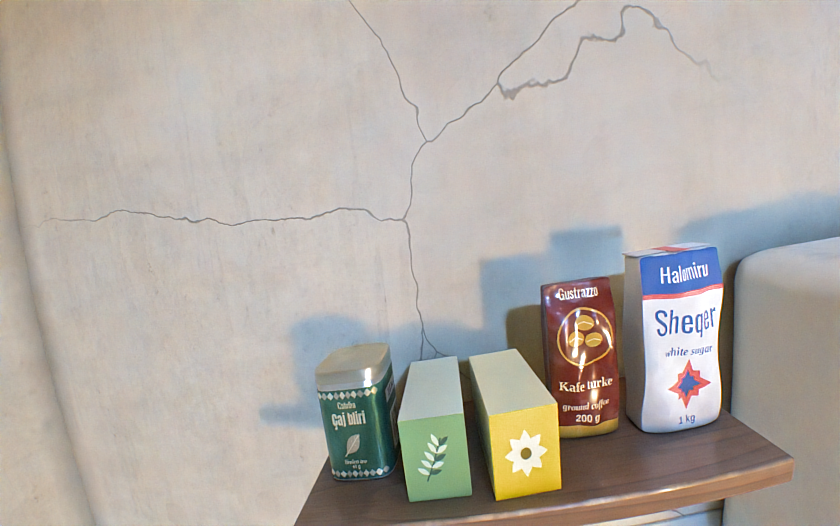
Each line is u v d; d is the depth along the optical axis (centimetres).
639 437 32.8
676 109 39.9
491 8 40.0
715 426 31.5
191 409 50.3
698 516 46.8
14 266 47.4
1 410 43.4
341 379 33.2
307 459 50.0
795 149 39.2
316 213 45.0
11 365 45.7
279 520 52.0
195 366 49.3
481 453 35.6
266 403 49.2
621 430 34.5
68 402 52.2
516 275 44.1
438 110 42.1
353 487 33.8
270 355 48.2
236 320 47.8
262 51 42.6
